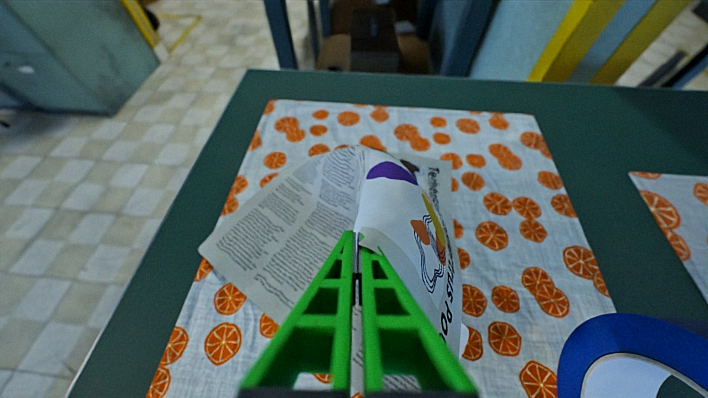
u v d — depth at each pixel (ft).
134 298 0.656
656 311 0.627
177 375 0.564
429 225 0.433
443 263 0.427
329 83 1.144
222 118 1.025
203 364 0.575
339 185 0.691
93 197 4.011
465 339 0.531
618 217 0.768
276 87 1.132
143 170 4.296
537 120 1.001
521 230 0.744
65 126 4.907
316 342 0.198
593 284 0.660
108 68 4.852
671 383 0.549
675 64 5.366
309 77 1.170
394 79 1.155
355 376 0.557
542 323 0.613
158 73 5.833
